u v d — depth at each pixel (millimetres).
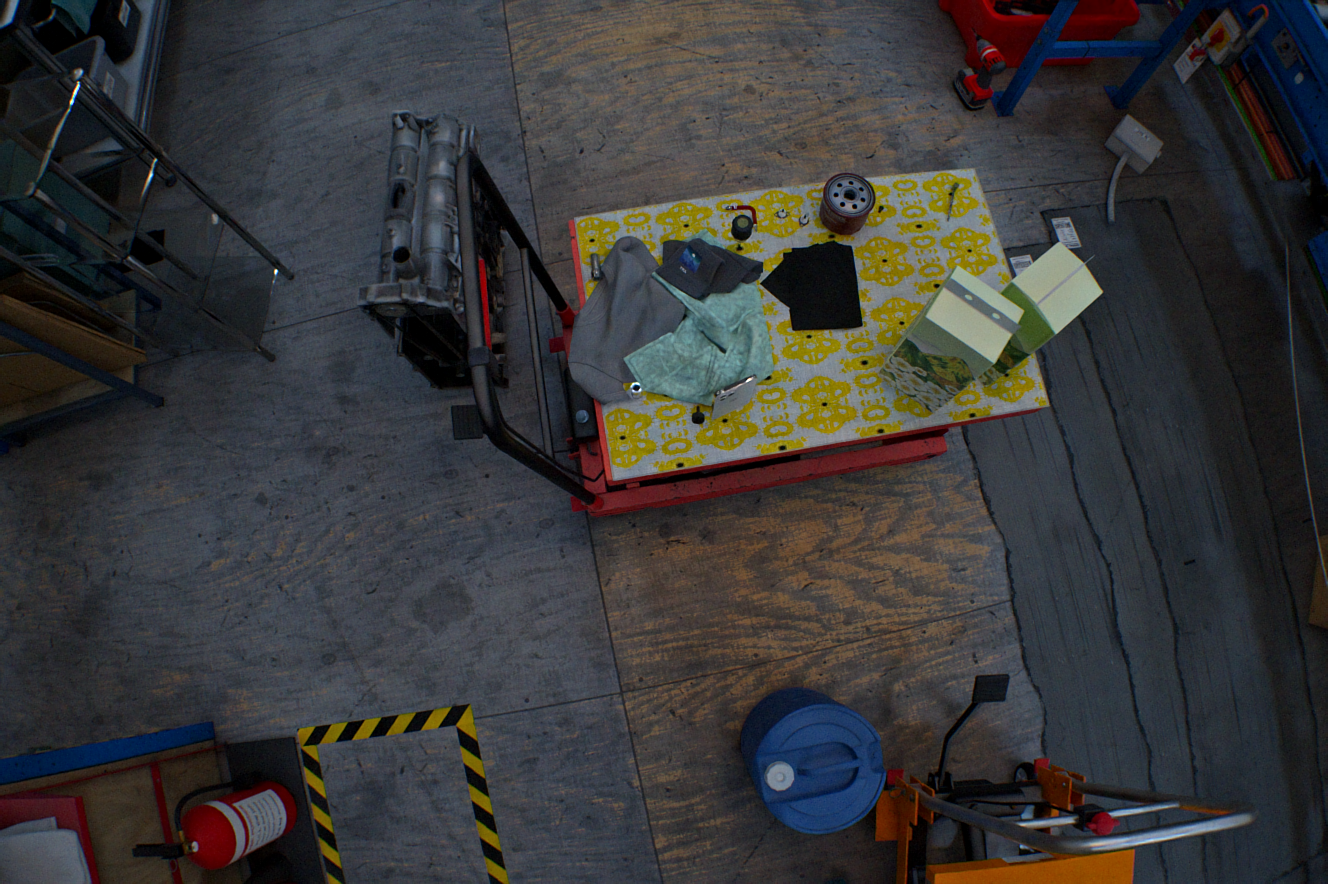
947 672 1870
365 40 2308
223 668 1871
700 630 1899
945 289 1090
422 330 1745
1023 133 2215
